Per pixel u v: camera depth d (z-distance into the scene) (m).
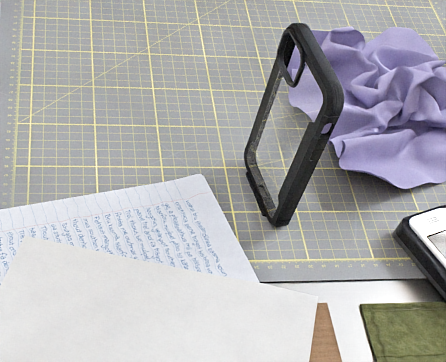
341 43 0.707
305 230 0.608
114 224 0.582
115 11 0.751
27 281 0.538
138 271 0.557
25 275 0.541
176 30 0.746
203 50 0.733
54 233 0.569
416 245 0.591
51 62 0.690
